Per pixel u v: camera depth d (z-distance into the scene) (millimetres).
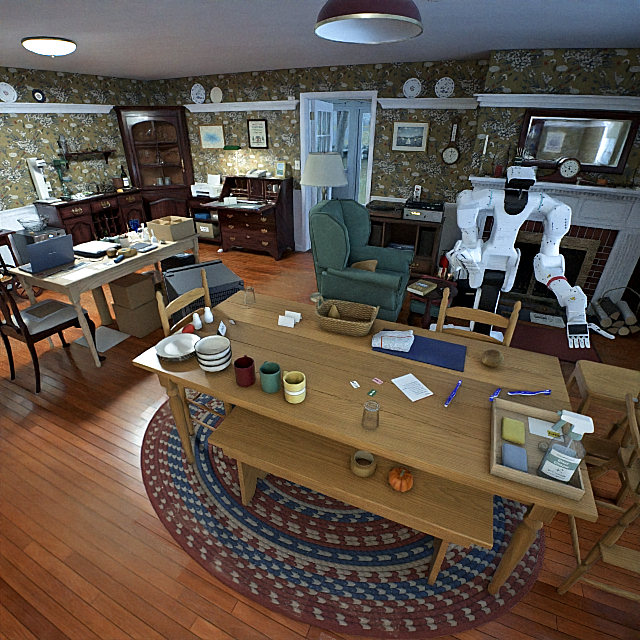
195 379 1455
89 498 1746
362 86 3974
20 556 1480
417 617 1314
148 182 5454
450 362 1562
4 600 1326
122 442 2073
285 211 4808
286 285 4149
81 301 3752
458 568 1470
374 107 4009
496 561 1492
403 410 1303
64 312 2520
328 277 2955
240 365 1444
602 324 3155
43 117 3957
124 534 1591
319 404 1330
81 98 4298
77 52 3049
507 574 1275
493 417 1222
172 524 1636
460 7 1955
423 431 1212
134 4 1906
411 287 2535
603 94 2800
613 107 2797
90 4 1868
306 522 1656
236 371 1381
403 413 1289
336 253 2831
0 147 3640
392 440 1177
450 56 3334
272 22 2319
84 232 4271
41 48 2528
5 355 2845
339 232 2737
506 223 1795
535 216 3374
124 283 2954
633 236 3097
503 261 1939
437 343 1699
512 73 2996
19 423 2183
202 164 5337
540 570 1458
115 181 4794
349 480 1373
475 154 3398
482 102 3171
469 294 3514
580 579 1327
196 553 1522
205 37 2692
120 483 1829
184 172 5304
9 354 2517
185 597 1373
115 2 1859
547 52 2833
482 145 3339
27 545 1524
